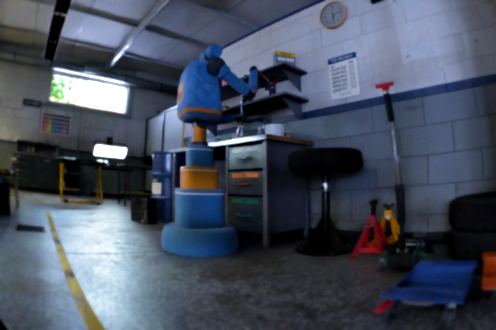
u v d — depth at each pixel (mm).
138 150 7666
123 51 6042
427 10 1900
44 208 2926
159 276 1263
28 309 552
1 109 4811
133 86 7718
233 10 5166
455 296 614
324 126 2540
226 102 3608
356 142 2291
